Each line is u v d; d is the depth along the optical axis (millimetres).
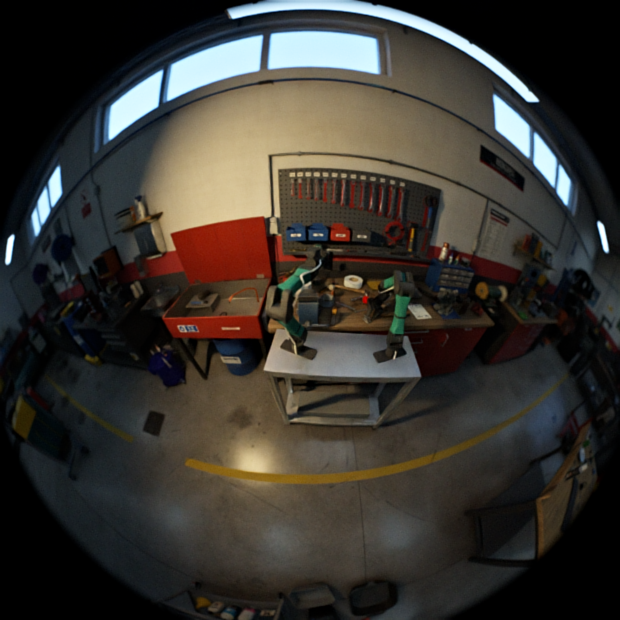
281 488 1060
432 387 1740
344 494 1024
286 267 1626
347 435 1425
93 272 1172
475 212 1168
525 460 748
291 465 1218
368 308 1187
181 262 1415
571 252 986
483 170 851
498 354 1662
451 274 1426
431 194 1114
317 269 823
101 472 602
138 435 1141
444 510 746
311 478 1136
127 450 964
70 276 1170
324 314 1262
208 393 1682
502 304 1570
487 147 663
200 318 1205
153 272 1509
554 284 1565
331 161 1027
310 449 1332
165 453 1099
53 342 1478
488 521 412
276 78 488
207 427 1399
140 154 664
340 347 1016
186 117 584
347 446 1347
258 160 990
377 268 1649
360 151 962
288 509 924
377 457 1250
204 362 1988
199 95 460
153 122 487
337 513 900
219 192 1121
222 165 972
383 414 1256
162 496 763
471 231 1310
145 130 510
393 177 1061
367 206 1239
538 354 1870
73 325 1115
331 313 1271
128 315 1360
